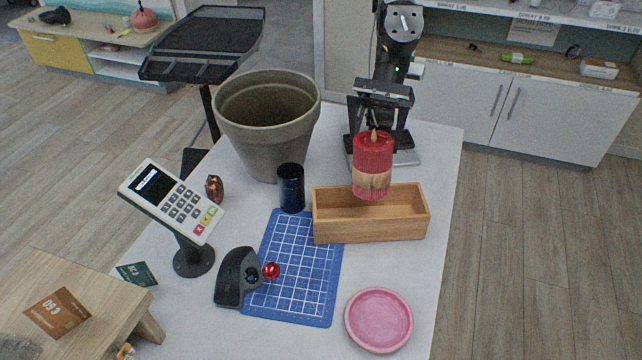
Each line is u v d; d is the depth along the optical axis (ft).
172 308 2.444
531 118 6.907
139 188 2.133
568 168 7.559
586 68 6.220
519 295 5.718
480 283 5.874
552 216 6.758
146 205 2.118
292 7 13.515
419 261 2.656
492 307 5.596
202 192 3.151
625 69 6.450
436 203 3.022
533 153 7.369
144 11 8.761
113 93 9.832
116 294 1.920
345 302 2.455
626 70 6.426
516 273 5.979
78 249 6.445
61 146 8.377
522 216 6.773
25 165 7.964
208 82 5.538
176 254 2.708
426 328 2.324
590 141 6.812
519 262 6.117
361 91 2.205
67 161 8.021
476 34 7.177
